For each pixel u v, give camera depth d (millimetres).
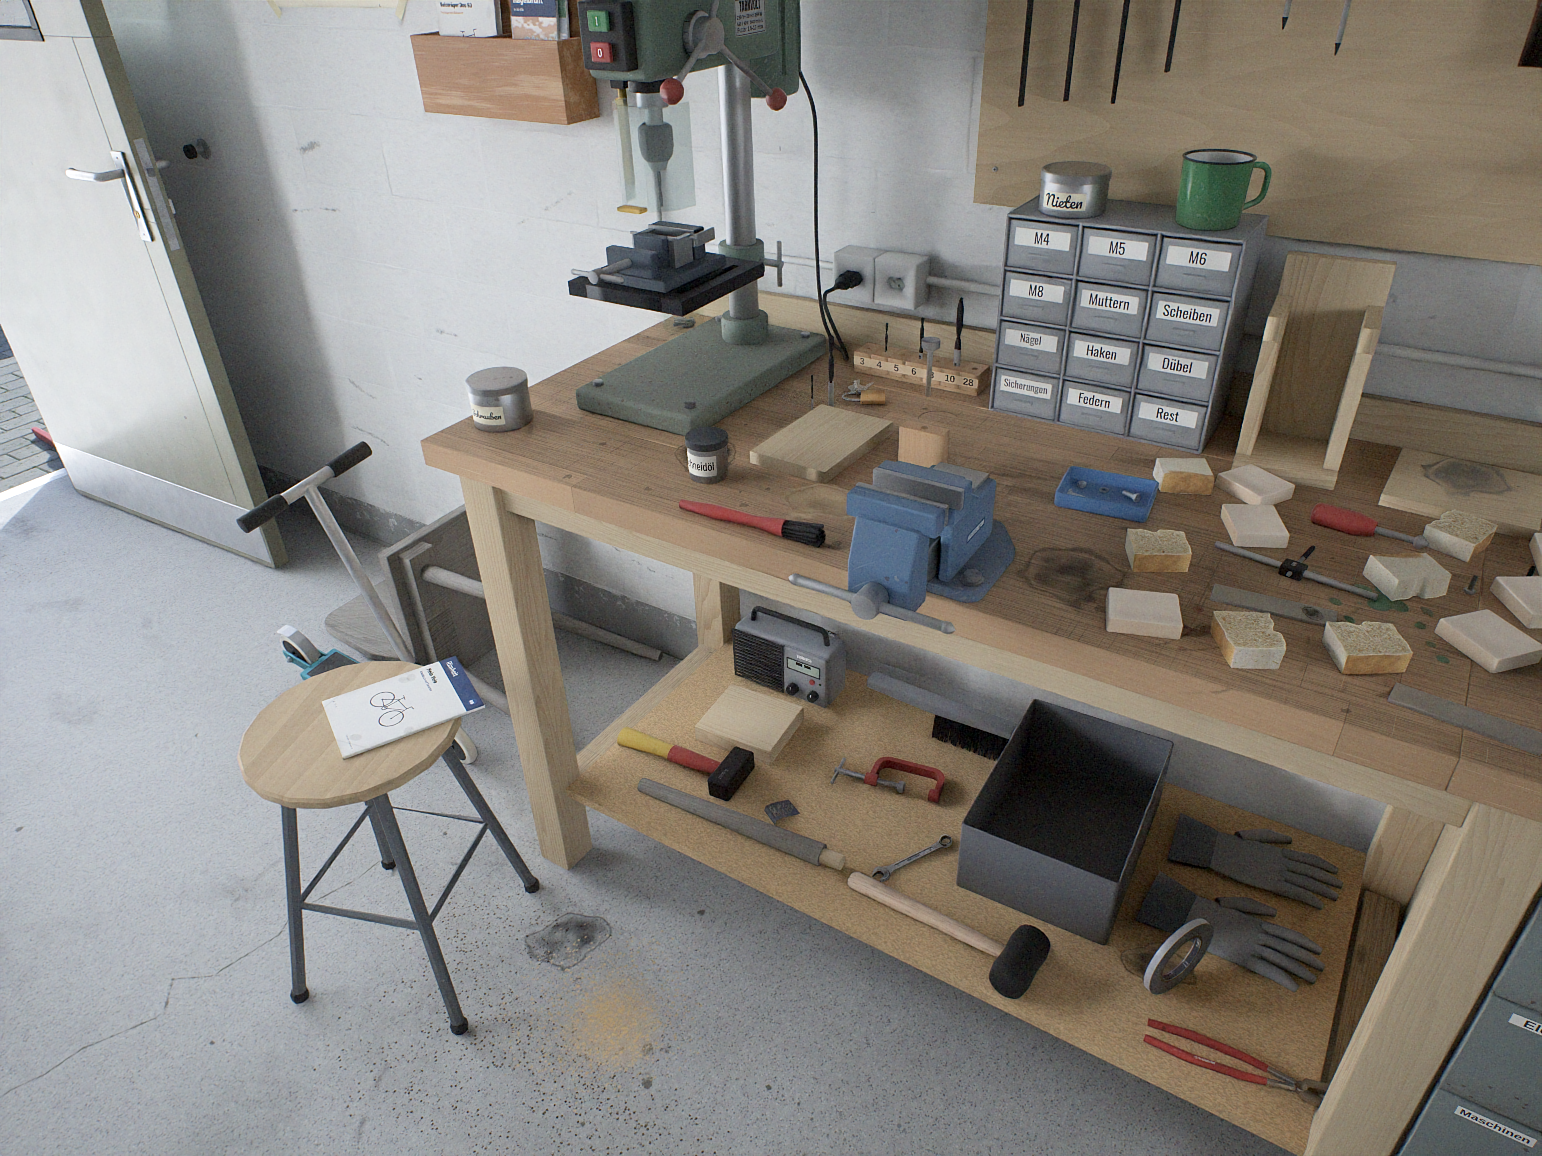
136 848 2031
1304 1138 1306
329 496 3011
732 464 1399
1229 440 1413
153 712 2380
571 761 1858
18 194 2598
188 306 2468
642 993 1726
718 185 1793
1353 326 1284
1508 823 924
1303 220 1319
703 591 2168
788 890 1658
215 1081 1618
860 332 1744
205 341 2526
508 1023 1687
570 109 1792
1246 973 1506
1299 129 1275
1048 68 1396
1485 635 1008
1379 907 1620
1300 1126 1319
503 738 2269
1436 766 904
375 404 2664
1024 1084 1574
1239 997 1474
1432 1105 1113
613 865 1958
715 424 1508
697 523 1268
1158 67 1325
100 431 3001
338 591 2784
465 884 1931
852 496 1038
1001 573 1145
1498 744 903
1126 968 1519
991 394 1505
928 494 1058
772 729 1929
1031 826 1752
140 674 2502
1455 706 940
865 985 1726
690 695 2075
